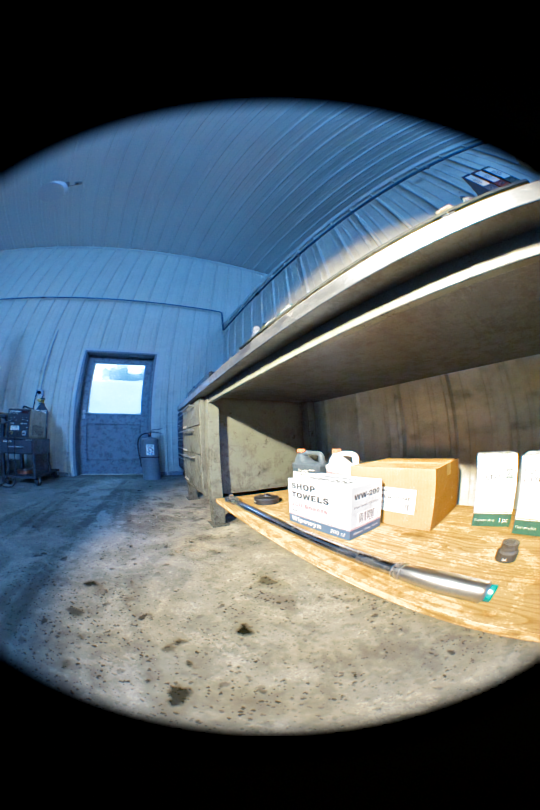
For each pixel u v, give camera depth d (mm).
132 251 2790
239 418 1275
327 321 427
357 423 1231
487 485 459
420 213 651
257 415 1331
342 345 555
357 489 566
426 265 217
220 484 1102
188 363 3137
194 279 3359
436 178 388
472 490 681
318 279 1512
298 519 706
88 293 2442
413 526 545
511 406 573
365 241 1055
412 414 965
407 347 547
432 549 393
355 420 1267
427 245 175
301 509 699
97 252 2456
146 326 2896
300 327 456
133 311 2808
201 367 3242
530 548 237
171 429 2911
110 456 2607
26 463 1882
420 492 553
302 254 1673
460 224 122
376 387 1066
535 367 489
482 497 462
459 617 138
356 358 654
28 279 1849
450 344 496
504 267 137
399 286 278
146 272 2930
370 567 353
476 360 597
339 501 579
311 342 471
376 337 496
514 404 568
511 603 114
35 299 1995
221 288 3598
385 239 927
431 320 384
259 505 954
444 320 375
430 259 202
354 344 546
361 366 734
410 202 654
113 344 2648
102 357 2692
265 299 2261
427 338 476
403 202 691
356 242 1125
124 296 2744
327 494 617
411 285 260
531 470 342
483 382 678
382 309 313
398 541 478
